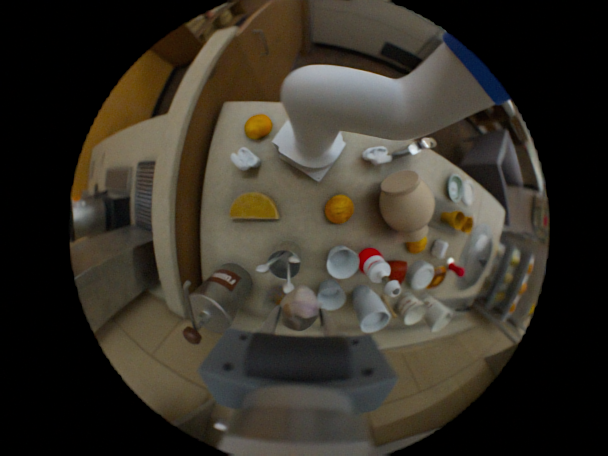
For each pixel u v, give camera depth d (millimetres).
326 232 424
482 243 419
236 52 255
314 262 444
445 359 316
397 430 102
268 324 142
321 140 199
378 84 98
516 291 272
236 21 579
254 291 469
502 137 452
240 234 425
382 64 934
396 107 107
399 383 270
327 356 72
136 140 345
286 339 84
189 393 146
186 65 815
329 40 763
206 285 310
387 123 124
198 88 220
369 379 61
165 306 367
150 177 363
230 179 389
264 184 394
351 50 867
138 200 380
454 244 436
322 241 430
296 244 419
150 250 357
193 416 67
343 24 510
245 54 299
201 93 248
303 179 392
